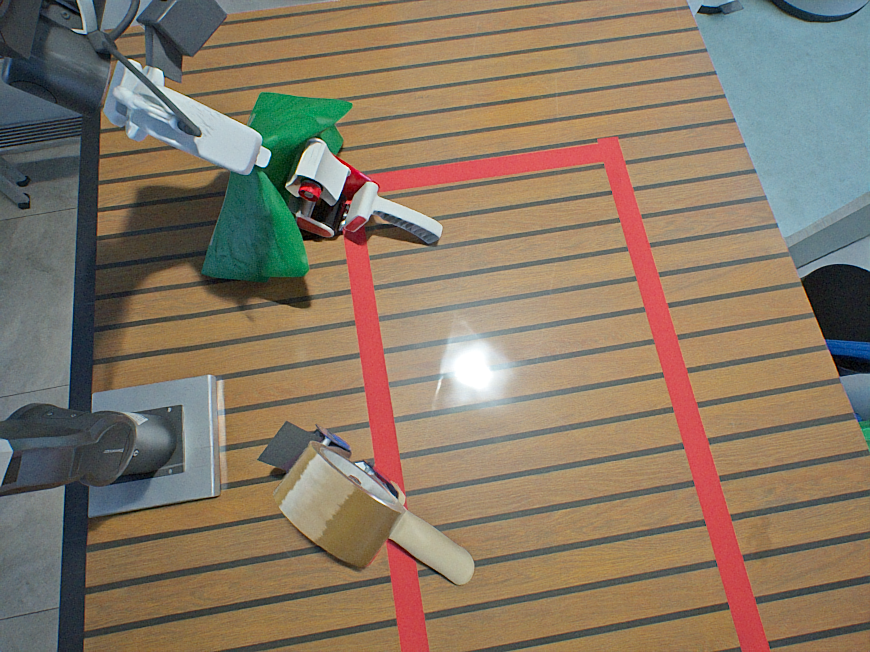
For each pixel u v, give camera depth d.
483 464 0.535
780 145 1.576
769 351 0.571
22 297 1.427
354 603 0.497
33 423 0.378
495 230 0.615
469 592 0.500
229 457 0.537
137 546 0.512
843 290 0.990
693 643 0.487
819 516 0.520
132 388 0.540
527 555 0.509
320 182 0.500
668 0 0.722
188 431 0.527
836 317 1.040
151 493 0.509
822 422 0.548
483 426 0.547
